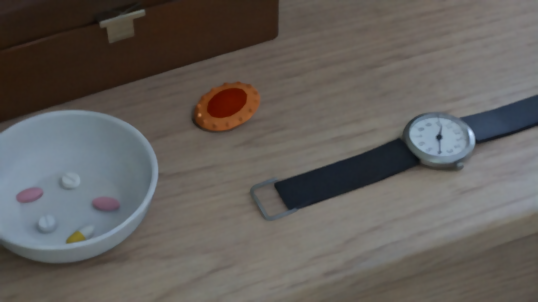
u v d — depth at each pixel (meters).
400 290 0.480
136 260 0.431
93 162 0.459
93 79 0.499
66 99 0.500
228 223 0.446
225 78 0.516
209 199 0.457
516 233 0.460
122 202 0.444
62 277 0.424
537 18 0.555
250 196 0.458
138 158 0.448
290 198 0.454
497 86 0.513
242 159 0.475
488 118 0.491
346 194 0.459
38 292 0.418
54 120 0.454
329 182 0.461
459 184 0.464
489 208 0.453
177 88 0.510
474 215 0.450
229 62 0.525
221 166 0.471
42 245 0.398
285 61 0.526
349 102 0.504
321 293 0.431
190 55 0.518
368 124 0.492
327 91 0.509
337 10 0.558
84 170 0.458
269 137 0.485
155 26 0.494
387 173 0.464
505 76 0.519
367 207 0.454
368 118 0.495
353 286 0.437
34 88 0.485
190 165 0.472
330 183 0.460
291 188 0.458
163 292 0.419
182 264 0.430
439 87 0.512
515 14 0.557
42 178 0.454
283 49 0.533
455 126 0.483
